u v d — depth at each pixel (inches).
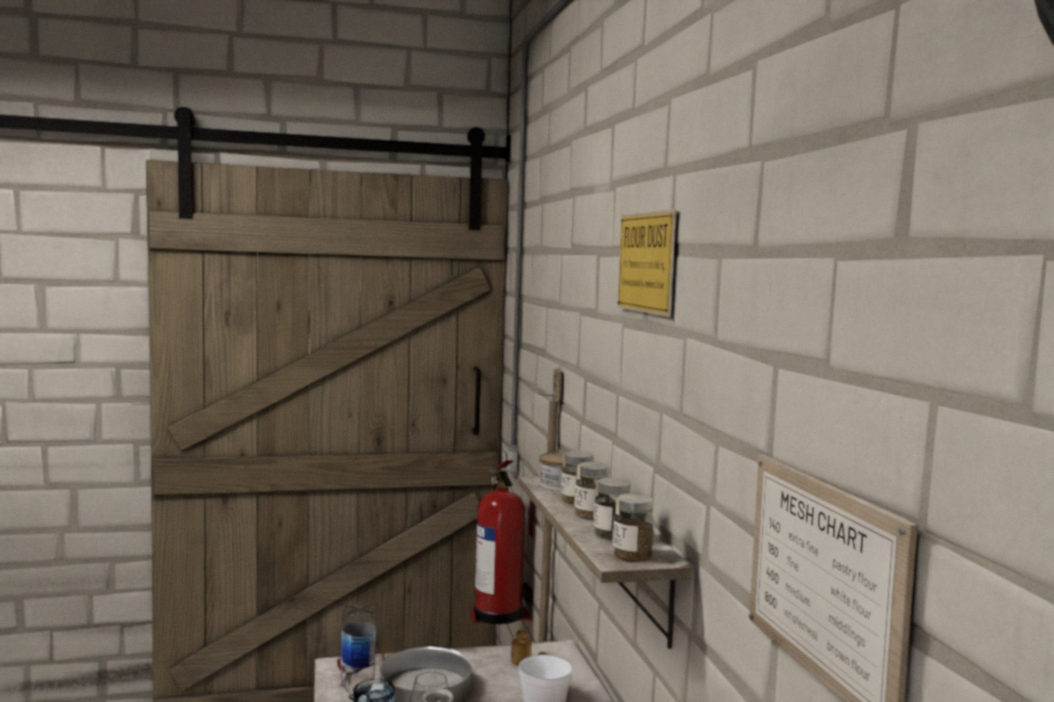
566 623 93.13
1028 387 32.90
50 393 114.31
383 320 120.00
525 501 111.90
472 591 127.97
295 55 116.24
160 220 112.35
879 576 39.87
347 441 121.48
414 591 126.04
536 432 106.13
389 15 118.24
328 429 120.71
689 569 60.33
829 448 45.29
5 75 109.24
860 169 42.88
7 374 113.06
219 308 115.79
